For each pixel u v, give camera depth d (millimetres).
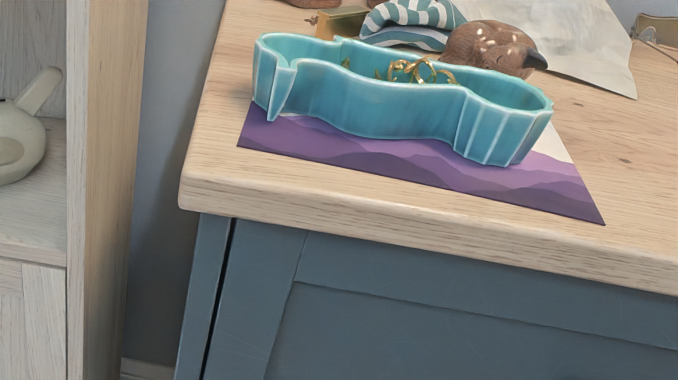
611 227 345
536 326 403
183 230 1027
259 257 407
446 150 401
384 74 430
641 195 377
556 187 374
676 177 401
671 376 403
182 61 845
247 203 369
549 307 382
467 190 363
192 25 810
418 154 394
